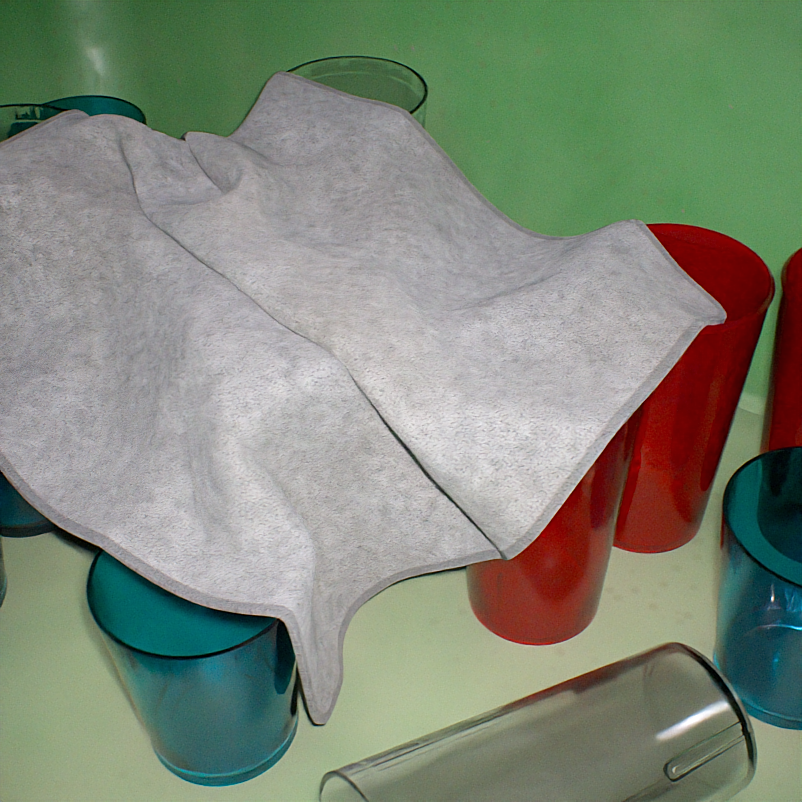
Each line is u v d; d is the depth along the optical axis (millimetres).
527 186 748
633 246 572
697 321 521
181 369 517
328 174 623
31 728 555
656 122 695
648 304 535
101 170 628
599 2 692
